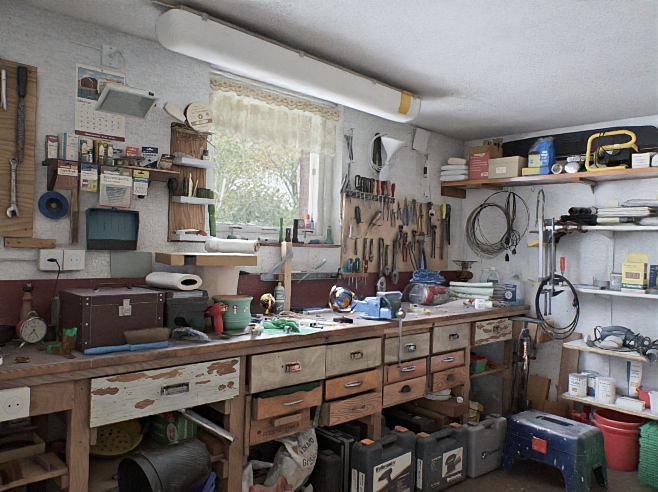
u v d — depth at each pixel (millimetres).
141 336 1885
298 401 2238
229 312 2232
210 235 2639
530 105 3086
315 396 2336
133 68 2351
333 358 2439
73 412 1684
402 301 3659
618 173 3044
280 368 2217
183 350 1904
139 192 2229
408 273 3695
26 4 2057
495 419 3033
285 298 2898
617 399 3025
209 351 1977
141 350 1841
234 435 2062
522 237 3785
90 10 2102
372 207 3421
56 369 1615
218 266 2381
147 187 2255
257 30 2246
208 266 2370
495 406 3916
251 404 2160
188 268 2423
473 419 3627
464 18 2013
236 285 2462
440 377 3033
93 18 2179
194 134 2549
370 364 2614
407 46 2338
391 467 2501
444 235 3978
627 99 2878
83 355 1736
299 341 2285
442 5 1916
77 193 2187
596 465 2713
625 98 2862
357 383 2522
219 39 2078
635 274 2990
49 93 2121
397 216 3579
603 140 3359
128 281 2341
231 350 2050
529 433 2863
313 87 2482
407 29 2157
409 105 2893
